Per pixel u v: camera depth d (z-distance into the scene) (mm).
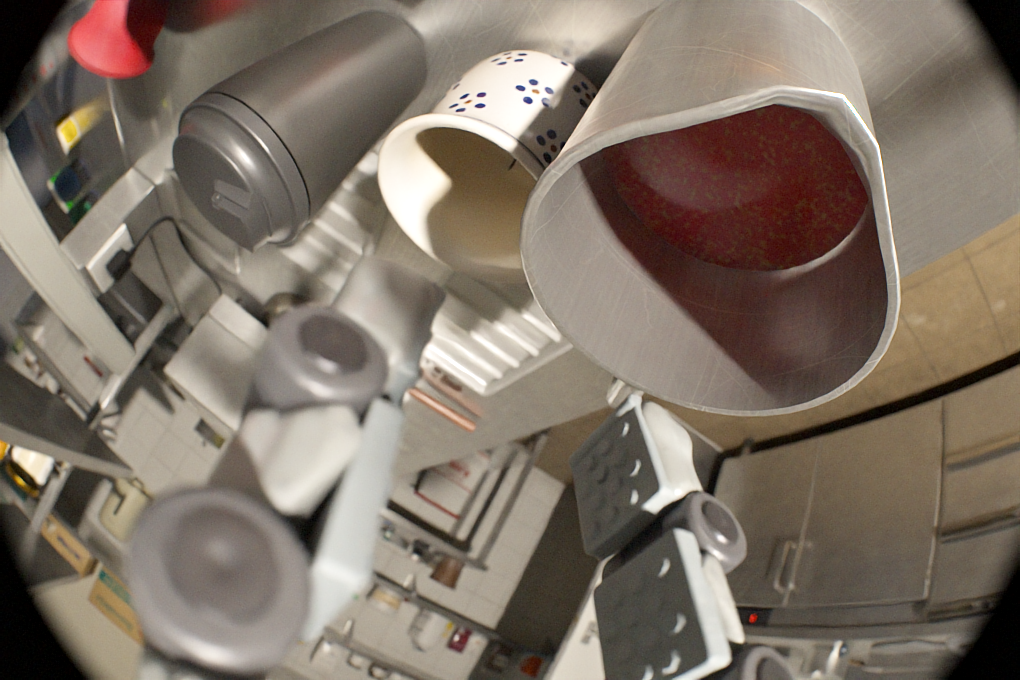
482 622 2901
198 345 650
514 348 457
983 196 152
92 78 411
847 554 1152
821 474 1464
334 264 487
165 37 309
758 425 1937
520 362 473
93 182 709
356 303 56
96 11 208
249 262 591
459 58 245
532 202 121
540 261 145
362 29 216
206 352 653
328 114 195
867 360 107
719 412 154
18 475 508
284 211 196
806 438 1849
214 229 555
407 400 702
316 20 253
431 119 175
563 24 206
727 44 108
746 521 1653
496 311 423
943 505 940
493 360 493
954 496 904
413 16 231
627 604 56
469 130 172
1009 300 885
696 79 97
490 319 437
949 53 118
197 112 167
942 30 113
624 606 56
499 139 171
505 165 277
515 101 189
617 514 68
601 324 168
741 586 1453
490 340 465
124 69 259
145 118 431
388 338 53
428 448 853
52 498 742
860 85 130
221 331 675
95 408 882
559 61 208
